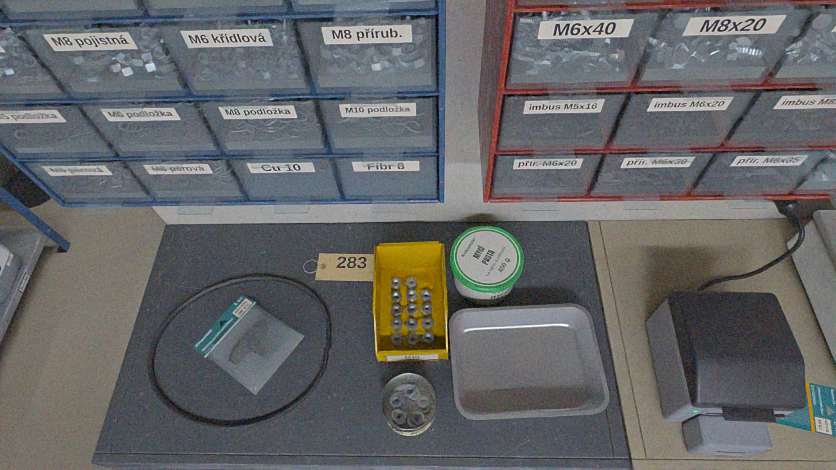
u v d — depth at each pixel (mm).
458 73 631
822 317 766
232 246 905
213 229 925
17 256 1807
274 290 857
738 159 530
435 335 802
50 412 1686
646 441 714
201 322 833
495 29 463
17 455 1621
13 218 2099
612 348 783
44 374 1754
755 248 860
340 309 835
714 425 663
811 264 788
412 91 463
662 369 729
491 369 773
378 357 771
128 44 420
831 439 705
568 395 749
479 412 741
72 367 1762
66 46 423
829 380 746
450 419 740
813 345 773
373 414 748
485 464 707
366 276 862
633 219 901
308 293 844
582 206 869
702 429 662
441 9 388
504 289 774
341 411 752
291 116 488
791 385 624
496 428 731
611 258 862
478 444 721
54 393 1718
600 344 787
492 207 876
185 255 900
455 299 835
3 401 1712
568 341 790
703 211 876
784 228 878
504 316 786
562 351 783
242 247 903
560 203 863
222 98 470
